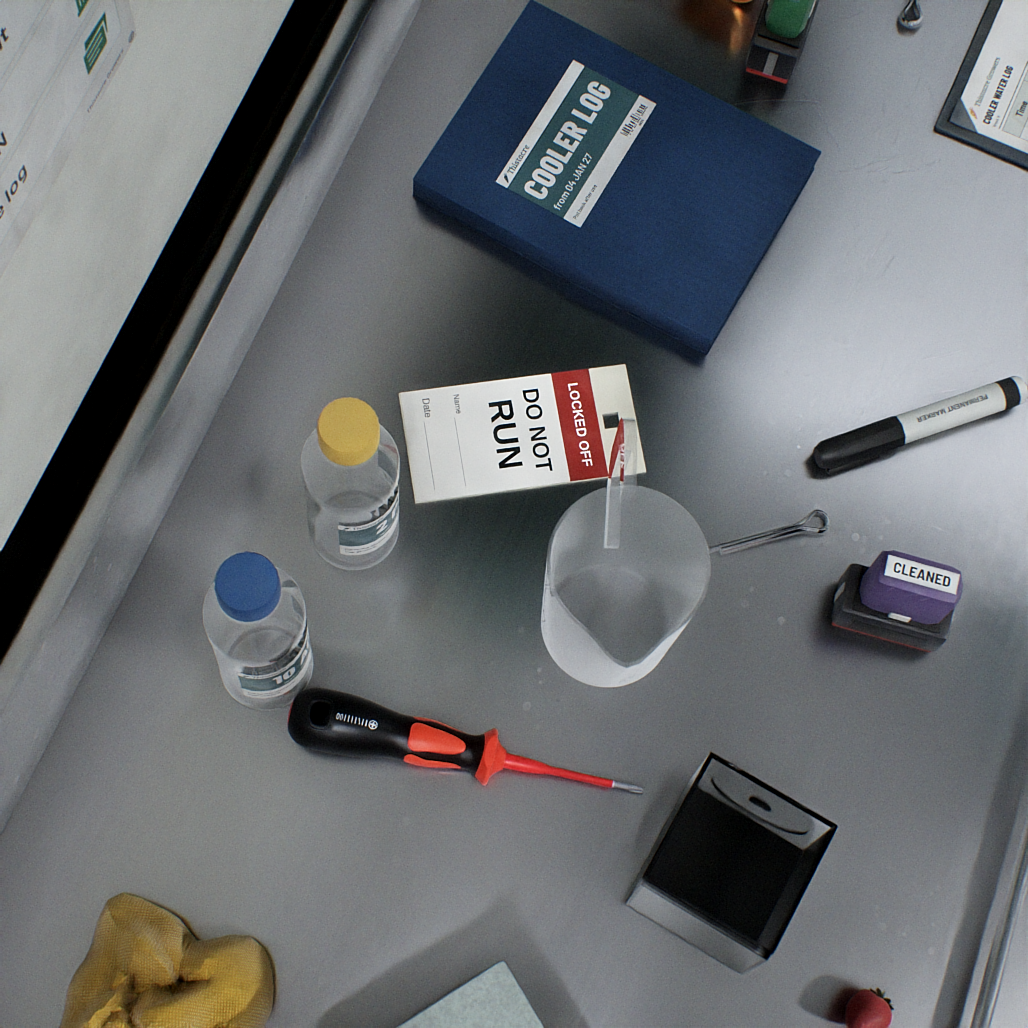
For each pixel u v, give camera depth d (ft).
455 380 3.770
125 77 2.885
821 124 4.013
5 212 2.632
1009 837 3.537
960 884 3.503
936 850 3.520
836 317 3.867
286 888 3.424
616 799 3.514
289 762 3.499
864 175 3.979
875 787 3.552
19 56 2.481
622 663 3.600
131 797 3.460
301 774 3.493
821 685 3.610
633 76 3.940
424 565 3.639
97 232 3.027
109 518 3.294
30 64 2.524
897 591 3.413
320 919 3.410
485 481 3.695
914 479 3.761
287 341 3.775
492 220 3.811
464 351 3.792
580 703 3.569
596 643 3.610
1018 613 3.682
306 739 3.427
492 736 3.451
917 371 3.839
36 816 3.439
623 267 3.794
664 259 3.806
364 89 3.848
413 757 3.444
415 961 3.396
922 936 3.467
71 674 3.443
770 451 3.762
